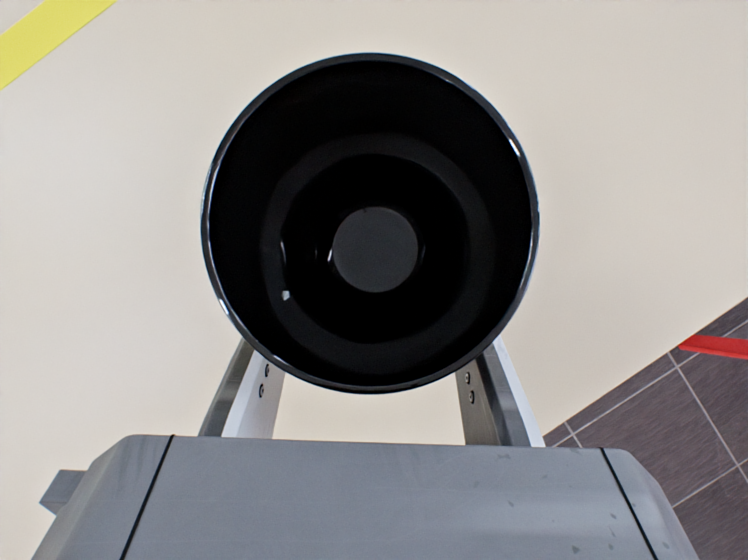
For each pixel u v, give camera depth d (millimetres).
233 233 94
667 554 55
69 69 186
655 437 911
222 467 62
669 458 914
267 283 112
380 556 54
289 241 147
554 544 56
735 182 187
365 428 196
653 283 190
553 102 185
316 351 101
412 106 96
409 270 187
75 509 61
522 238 85
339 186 170
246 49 185
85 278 193
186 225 191
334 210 181
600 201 188
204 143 188
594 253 190
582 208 188
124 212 190
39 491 200
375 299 186
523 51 184
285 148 104
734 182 187
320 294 173
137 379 196
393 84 87
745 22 182
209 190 80
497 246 102
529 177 80
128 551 53
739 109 185
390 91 91
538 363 193
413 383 82
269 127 89
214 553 53
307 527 56
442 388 194
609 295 191
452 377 194
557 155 187
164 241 191
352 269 188
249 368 94
